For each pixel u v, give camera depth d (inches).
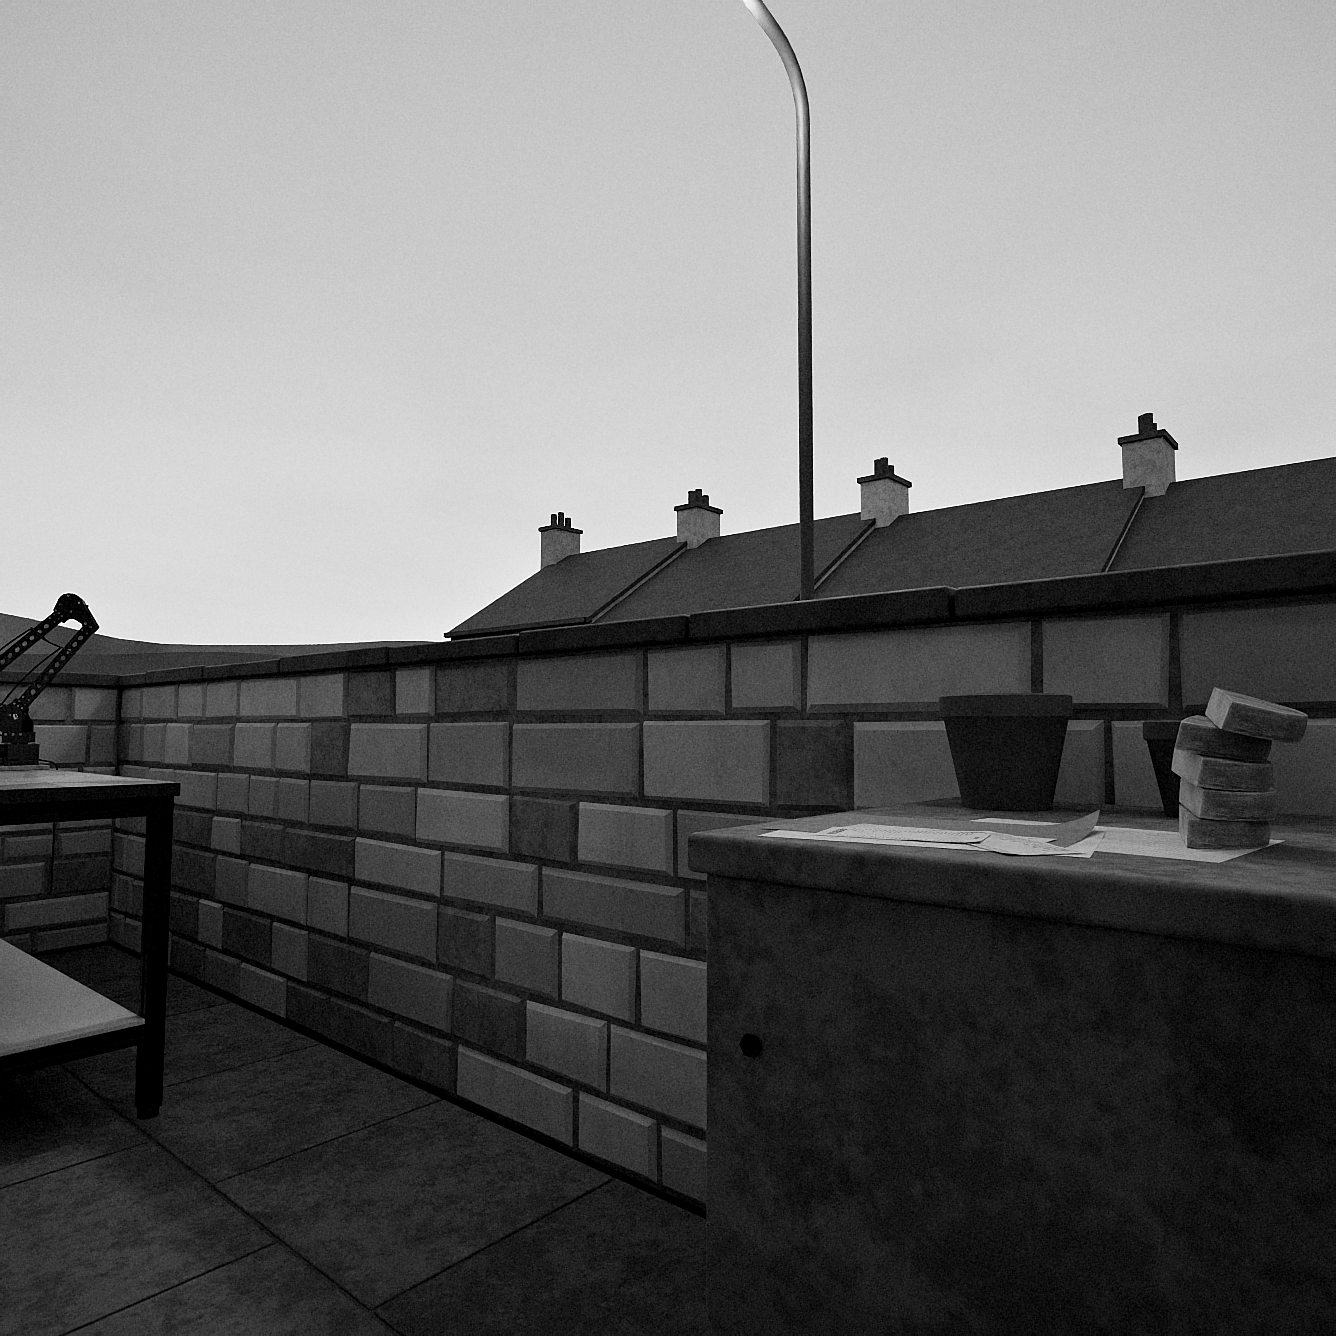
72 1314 55.20
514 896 83.15
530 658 84.13
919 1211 29.41
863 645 60.96
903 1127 29.93
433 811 92.08
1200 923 23.97
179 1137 79.28
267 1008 112.89
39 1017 83.37
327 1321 54.70
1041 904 26.68
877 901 31.00
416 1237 63.87
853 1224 30.92
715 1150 34.90
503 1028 83.05
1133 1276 25.23
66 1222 65.51
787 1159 32.77
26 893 141.22
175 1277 59.03
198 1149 77.04
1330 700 43.95
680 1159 68.71
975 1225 28.19
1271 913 22.95
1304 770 44.46
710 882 35.77
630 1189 70.63
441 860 91.49
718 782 68.31
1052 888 26.50
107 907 150.02
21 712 109.72
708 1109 35.23
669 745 71.71
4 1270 59.63
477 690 88.43
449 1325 54.38
